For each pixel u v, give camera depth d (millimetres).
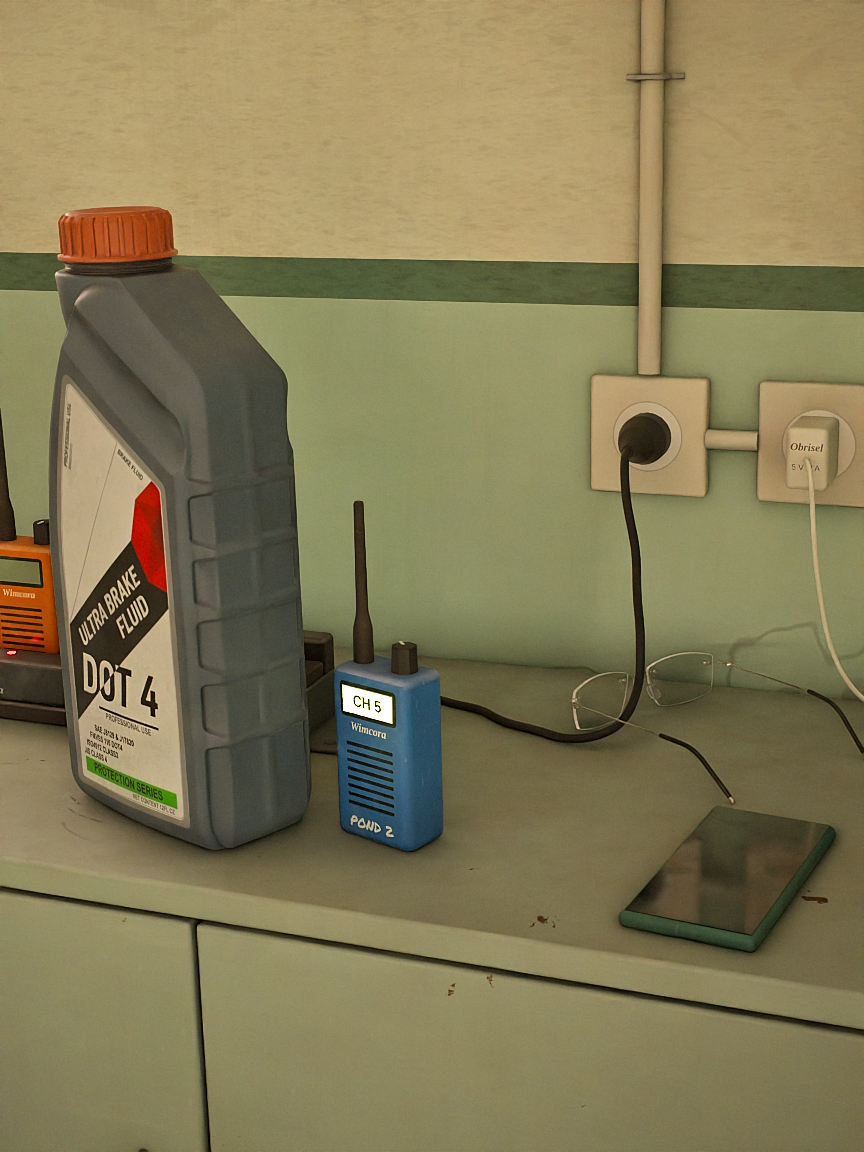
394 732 1010
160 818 1048
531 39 1234
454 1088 964
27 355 1451
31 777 1154
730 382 1246
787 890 953
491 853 1027
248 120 1326
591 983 917
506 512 1333
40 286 1429
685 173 1219
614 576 1315
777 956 901
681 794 1103
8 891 1046
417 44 1264
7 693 1251
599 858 1017
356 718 1027
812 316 1213
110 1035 1043
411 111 1279
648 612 1313
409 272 1311
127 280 993
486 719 1237
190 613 989
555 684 1303
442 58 1260
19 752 1197
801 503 1250
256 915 982
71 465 1034
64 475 1042
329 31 1285
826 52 1166
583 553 1319
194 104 1339
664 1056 912
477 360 1310
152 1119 1048
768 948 910
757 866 980
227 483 974
